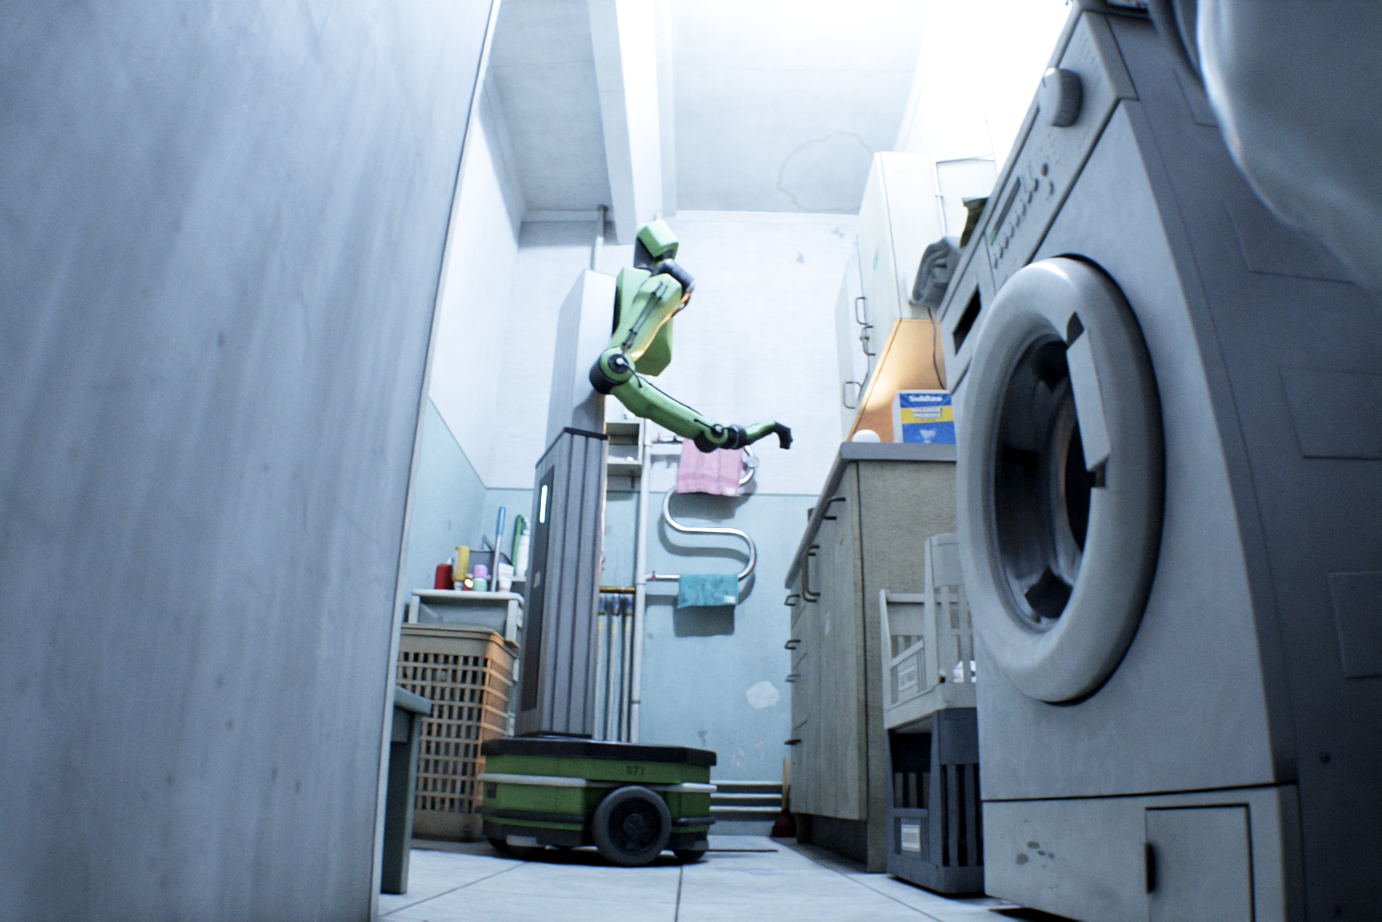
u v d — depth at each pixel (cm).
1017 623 86.7
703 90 338.9
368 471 79.9
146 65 41.4
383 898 90.9
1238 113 22.8
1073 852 71.8
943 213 235.4
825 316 392.8
